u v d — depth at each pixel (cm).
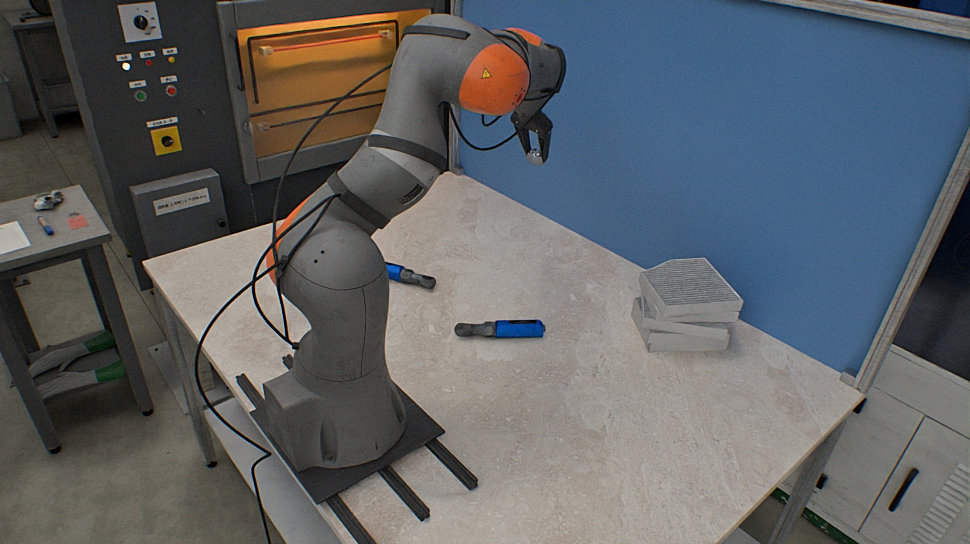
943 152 118.9
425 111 105.3
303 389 113.8
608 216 191.1
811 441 131.0
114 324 219.7
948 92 115.1
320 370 109.9
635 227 184.4
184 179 202.7
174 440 234.8
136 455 228.0
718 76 149.5
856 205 134.7
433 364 148.0
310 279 99.7
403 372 145.3
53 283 318.6
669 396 141.4
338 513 110.8
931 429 169.7
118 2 173.4
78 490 214.0
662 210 175.0
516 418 134.2
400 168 103.1
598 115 181.4
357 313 101.9
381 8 220.9
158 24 182.1
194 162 206.9
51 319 293.5
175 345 194.7
